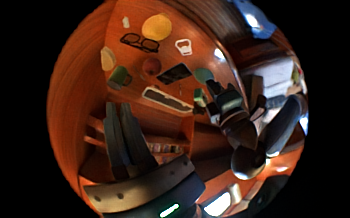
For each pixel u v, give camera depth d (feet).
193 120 2.538
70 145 0.247
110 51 0.600
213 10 0.976
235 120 0.372
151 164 0.180
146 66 0.731
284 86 0.870
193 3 0.870
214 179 1.456
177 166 0.191
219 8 0.795
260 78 1.201
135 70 1.023
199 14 1.308
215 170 2.041
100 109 1.494
